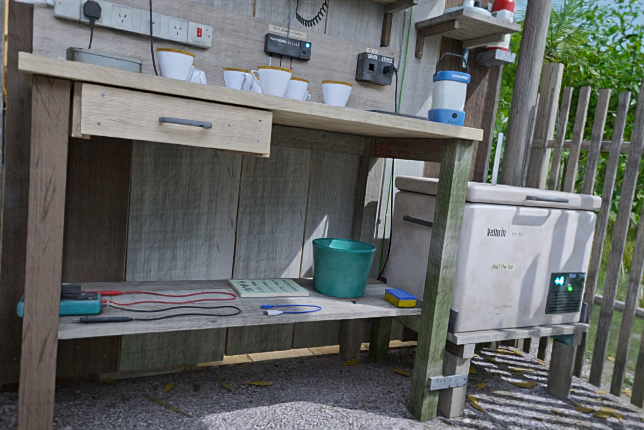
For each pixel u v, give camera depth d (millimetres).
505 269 1610
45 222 993
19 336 1479
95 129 992
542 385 1919
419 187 1720
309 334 1931
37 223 987
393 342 2195
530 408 1716
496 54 1998
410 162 2028
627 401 1867
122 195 1547
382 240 2023
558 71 2182
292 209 1817
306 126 1666
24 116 1402
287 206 1806
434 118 1459
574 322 1815
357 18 1821
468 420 1583
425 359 1528
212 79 1595
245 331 1805
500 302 1623
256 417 1463
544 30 2112
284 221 1810
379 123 1275
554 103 2197
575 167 2022
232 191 1704
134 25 1438
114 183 1531
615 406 1812
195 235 1668
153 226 1602
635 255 1803
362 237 1887
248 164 1715
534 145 2222
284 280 1671
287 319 1348
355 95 1839
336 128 1595
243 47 1625
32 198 977
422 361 1540
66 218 1487
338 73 1794
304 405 1562
